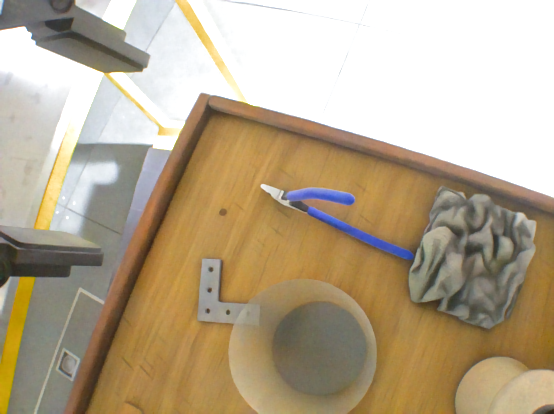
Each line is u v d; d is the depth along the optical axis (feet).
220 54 2.844
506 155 4.307
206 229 1.429
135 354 1.354
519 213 1.145
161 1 5.964
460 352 1.161
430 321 1.206
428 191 1.316
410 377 1.171
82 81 1.650
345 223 1.306
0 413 1.382
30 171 1.533
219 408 1.251
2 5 0.360
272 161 1.451
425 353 1.182
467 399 1.003
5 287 1.410
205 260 1.384
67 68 1.650
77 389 1.303
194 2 2.379
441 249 1.122
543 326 1.127
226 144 1.505
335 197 0.974
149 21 5.885
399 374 1.180
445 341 1.180
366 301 1.261
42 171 1.523
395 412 1.150
